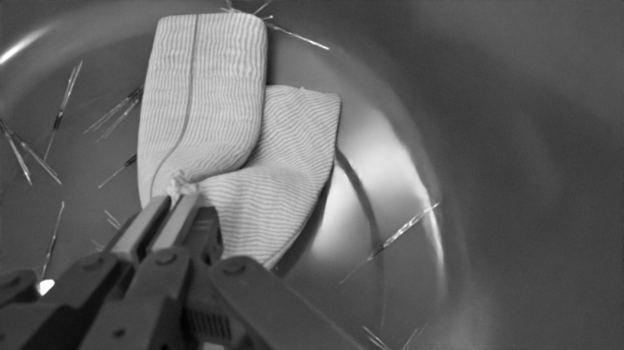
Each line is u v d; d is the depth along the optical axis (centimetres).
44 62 23.0
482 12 12.9
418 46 17.2
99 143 22.0
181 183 14.6
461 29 14.2
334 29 20.6
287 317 8.0
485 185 17.4
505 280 16.8
